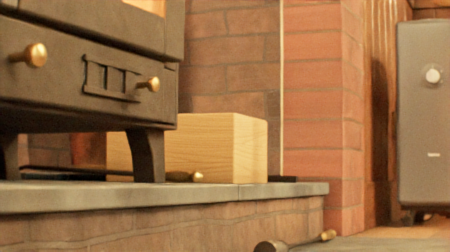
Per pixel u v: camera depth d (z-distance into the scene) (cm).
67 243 83.6
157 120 116.5
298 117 186.3
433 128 206.5
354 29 195.5
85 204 84.8
